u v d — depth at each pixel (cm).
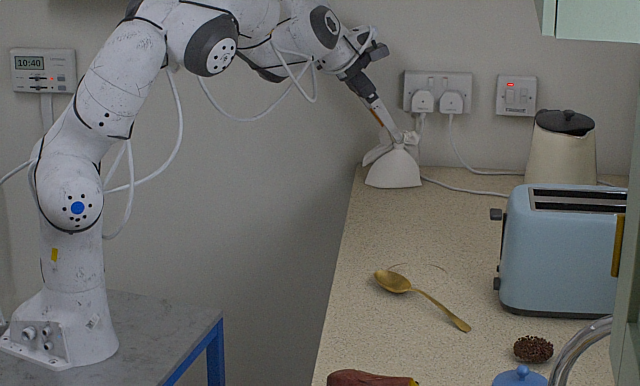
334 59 252.5
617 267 90.2
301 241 288.9
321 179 282.1
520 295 212.2
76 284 214.3
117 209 290.8
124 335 229.4
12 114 283.9
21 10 273.3
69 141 210.7
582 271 208.6
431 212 254.4
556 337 207.3
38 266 299.5
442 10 263.2
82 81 206.6
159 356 222.6
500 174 272.9
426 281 226.4
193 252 293.1
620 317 88.2
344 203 283.8
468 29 264.2
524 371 180.5
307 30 240.9
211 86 275.9
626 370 84.0
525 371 180.5
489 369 198.1
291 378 304.3
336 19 247.8
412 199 260.4
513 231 209.3
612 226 205.3
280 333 299.4
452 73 267.1
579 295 210.4
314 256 290.1
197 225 290.1
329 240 288.0
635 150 85.0
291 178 282.8
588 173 240.4
